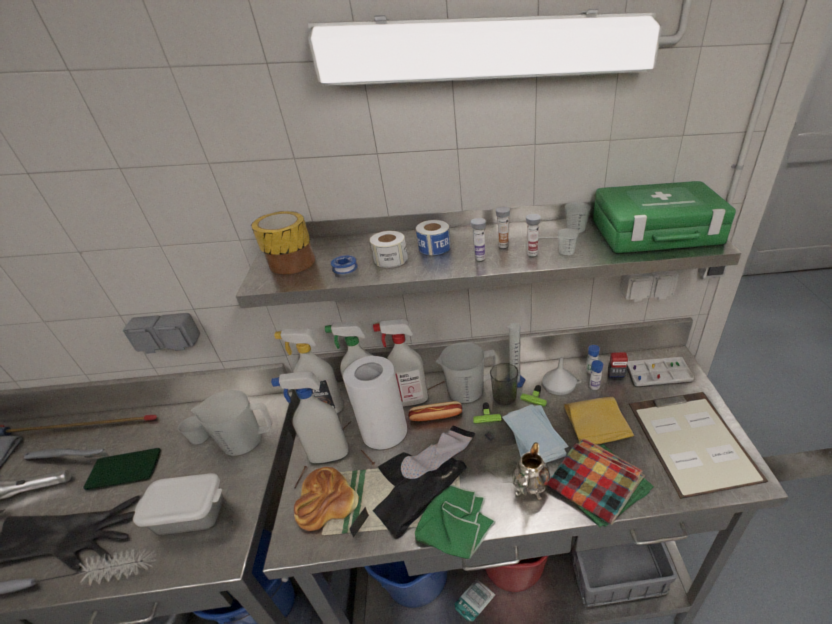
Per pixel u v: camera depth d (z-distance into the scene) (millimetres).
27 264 1133
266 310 1300
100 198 1065
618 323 1509
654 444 1270
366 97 1016
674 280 1361
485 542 1080
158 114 981
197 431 1350
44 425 1372
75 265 1150
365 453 1261
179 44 915
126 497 1189
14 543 1095
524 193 1197
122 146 1007
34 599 1003
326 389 1301
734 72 1090
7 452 1293
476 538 1073
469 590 1633
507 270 1057
